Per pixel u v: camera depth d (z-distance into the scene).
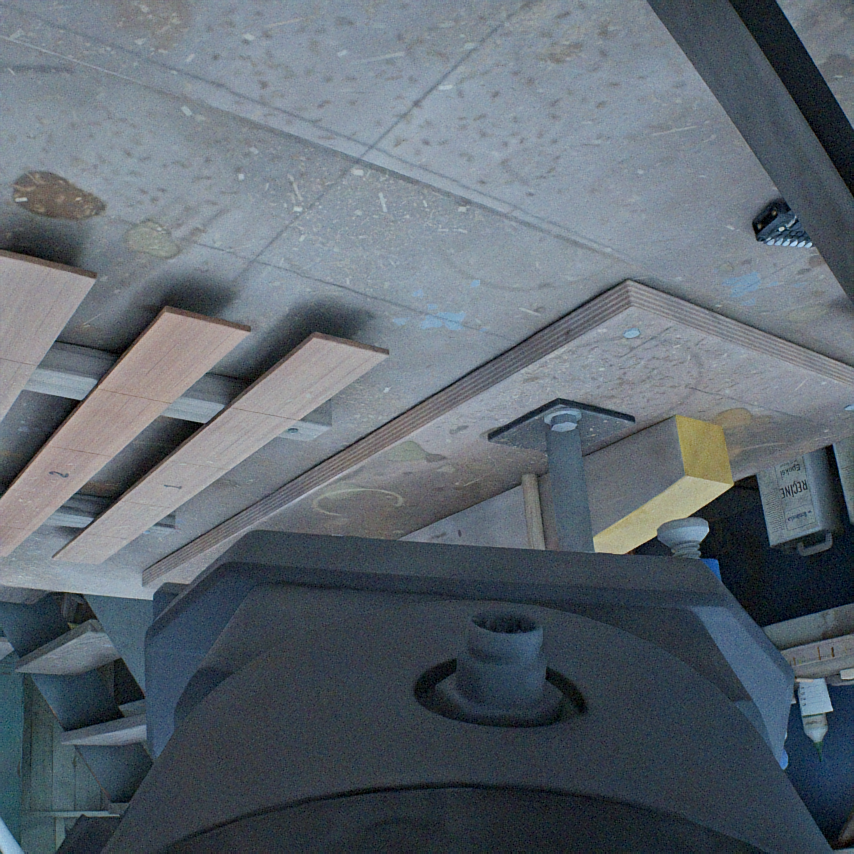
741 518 3.295
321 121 0.362
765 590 3.154
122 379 0.501
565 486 0.604
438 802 0.065
